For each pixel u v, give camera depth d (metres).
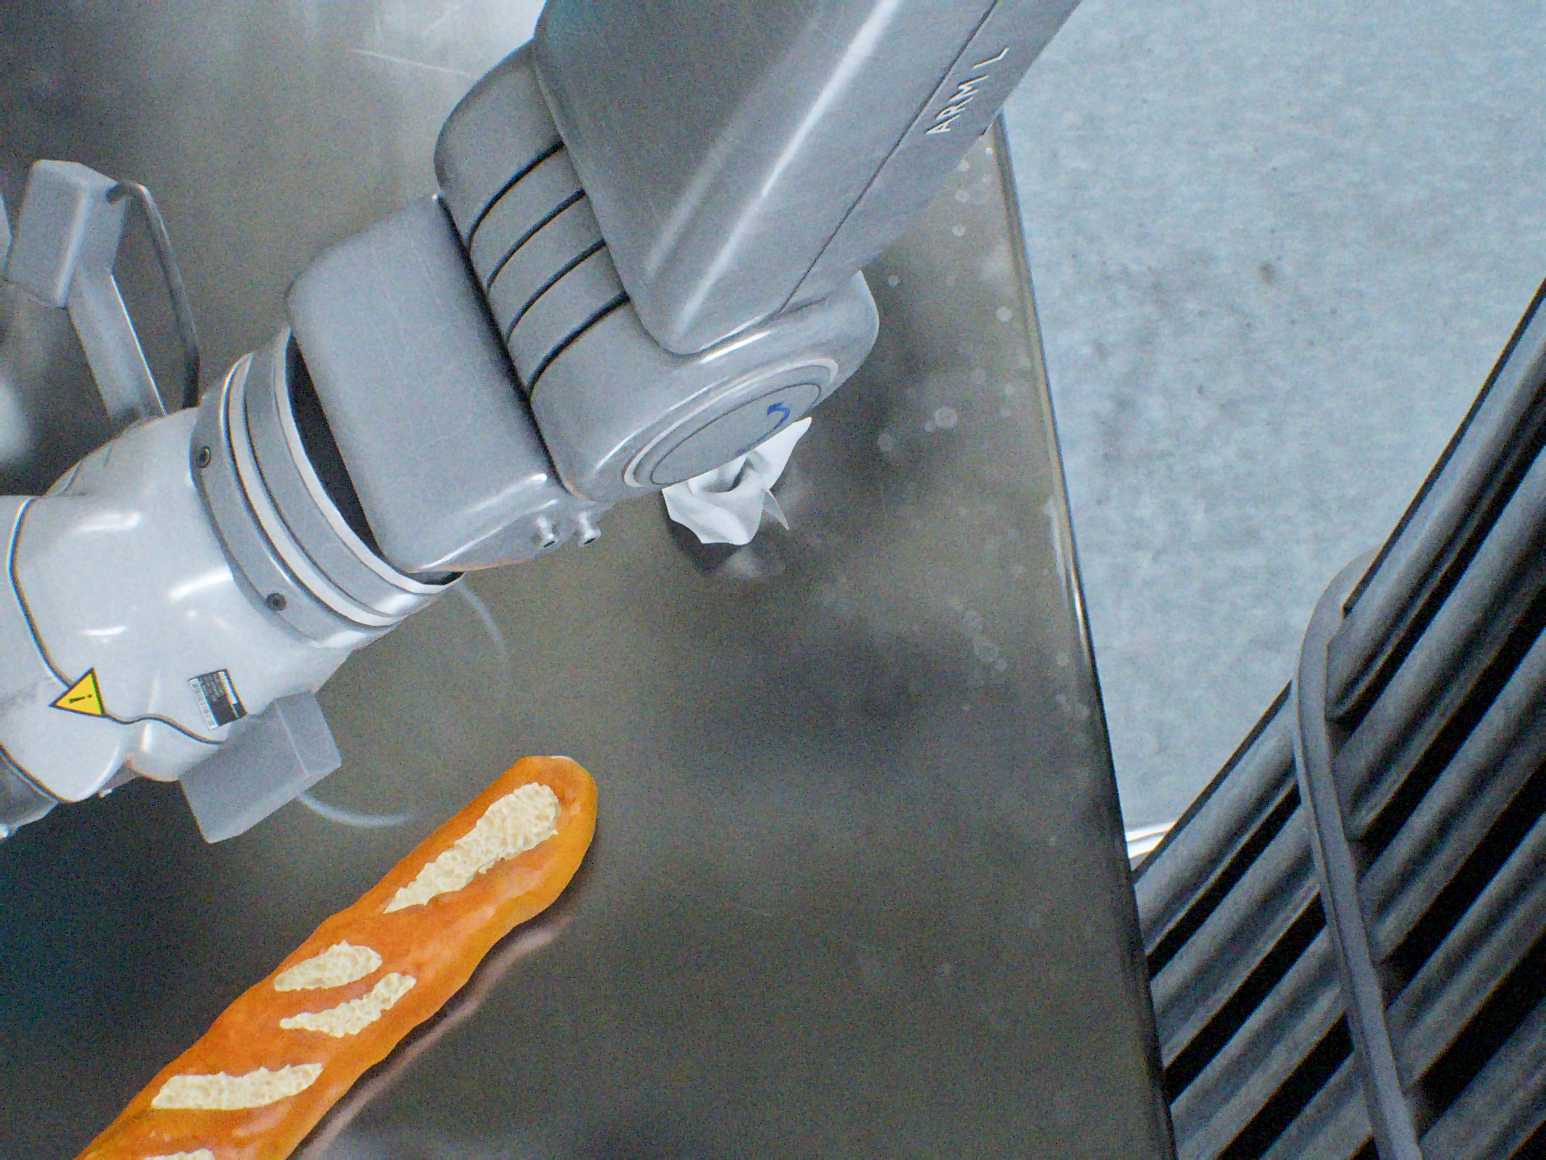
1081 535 1.980
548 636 0.934
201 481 0.599
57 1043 0.877
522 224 0.553
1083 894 0.908
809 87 0.447
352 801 0.910
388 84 1.008
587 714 0.924
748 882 0.905
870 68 0.443
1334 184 2.093
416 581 0.603
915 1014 0.892
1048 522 0.955
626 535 0.948
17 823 0.609
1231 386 2.028
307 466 0.583
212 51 1.010
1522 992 1.094
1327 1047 1.280
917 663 0.935
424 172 0.995
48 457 0.950
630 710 0.925
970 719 0.928
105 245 0.643
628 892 0.903
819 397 0.579
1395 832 1.208
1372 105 2.120
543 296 0.553
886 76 0.450
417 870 0.877
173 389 0.961
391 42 1.014
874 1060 0.886
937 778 0.921
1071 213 2.074
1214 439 2.012
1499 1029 1.120
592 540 0.611
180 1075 0.851
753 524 0.940
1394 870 1.154
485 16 1.020
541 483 0.575
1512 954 1.046
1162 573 1.972
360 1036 0.857
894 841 0.912
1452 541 1.079
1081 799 0.920
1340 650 1.215
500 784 0.891
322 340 0.582
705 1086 0.881
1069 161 2.090
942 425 0.967
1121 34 2.133
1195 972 1.405
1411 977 1.202
